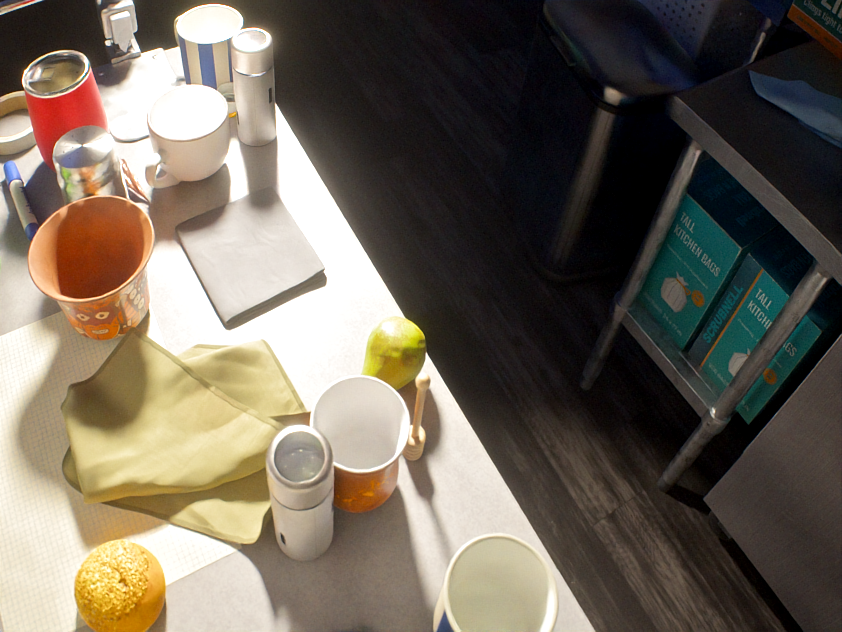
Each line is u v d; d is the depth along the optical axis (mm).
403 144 2293
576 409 1784
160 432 608
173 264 734
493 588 564
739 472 1409
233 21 871
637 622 1483
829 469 1195
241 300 708
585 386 1807
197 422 620
